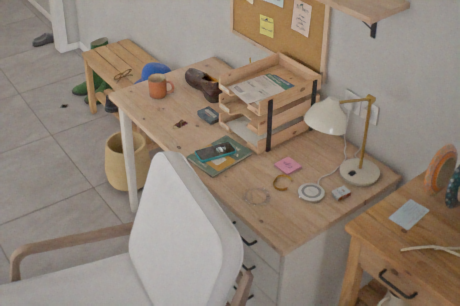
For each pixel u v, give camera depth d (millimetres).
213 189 2093
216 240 1634
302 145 2317
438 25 1845
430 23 1870
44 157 3424
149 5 3511
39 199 3086
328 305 2187
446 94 1882
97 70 3568
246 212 1979
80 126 3717
